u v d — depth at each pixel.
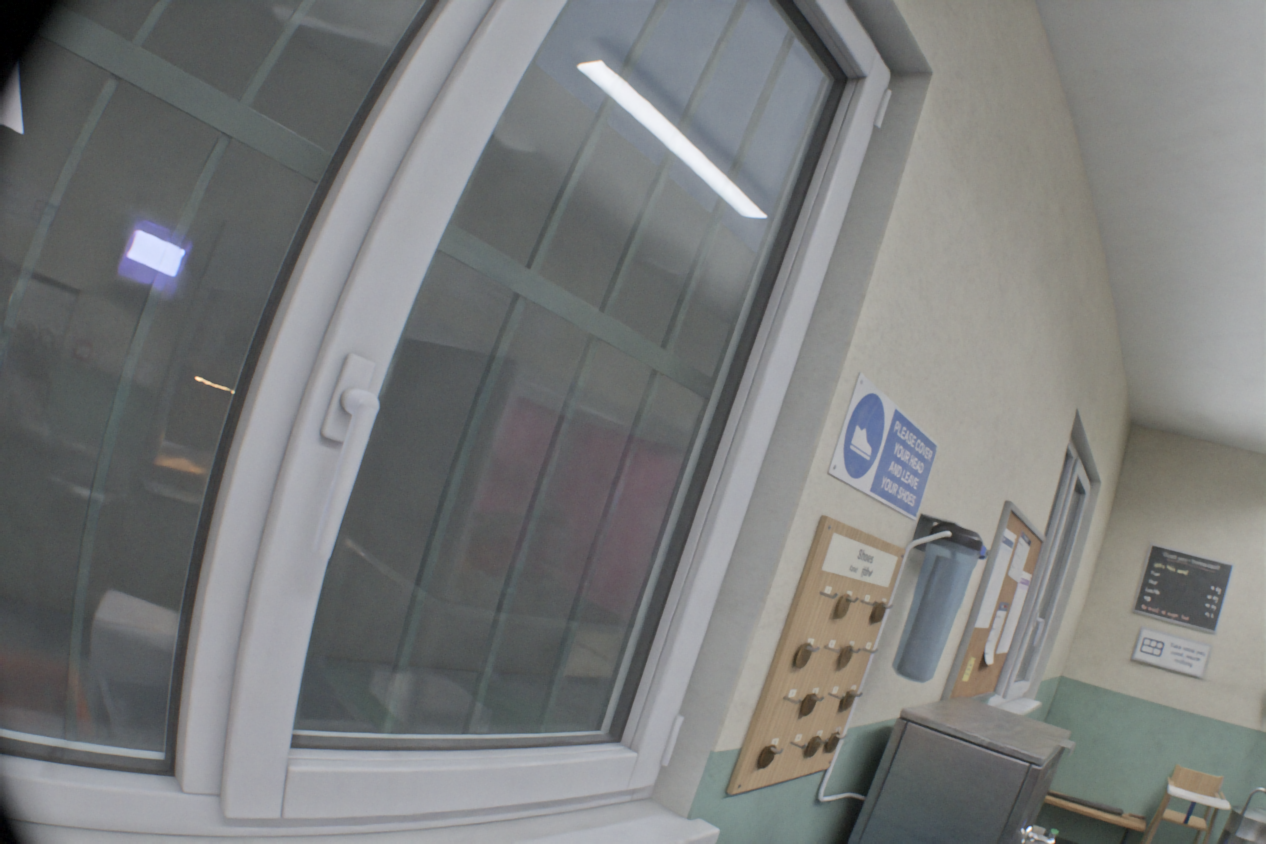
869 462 1.214
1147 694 4.240
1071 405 2.621
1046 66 1.694
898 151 1.129
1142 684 4.276
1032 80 1.604
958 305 1.418
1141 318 3.157
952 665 1.985
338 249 0.515
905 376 1.270
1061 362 2.328
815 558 1.111
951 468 1.577
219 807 0.478
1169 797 3.599
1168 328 3.131
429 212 0.555
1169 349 3.350
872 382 1.168
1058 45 1.687
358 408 0.500
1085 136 2.047
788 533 1.054
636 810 0.981
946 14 1.141
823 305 1.123
